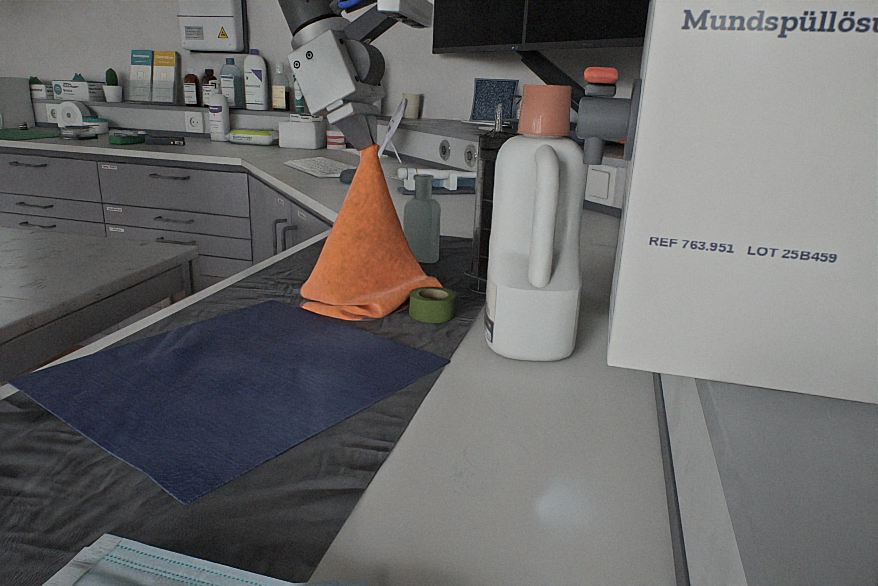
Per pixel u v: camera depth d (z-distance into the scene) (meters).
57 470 0.416
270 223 1.844
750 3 0.258
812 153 0.268
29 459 0.426
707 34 0.265
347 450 0.451
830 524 0.208
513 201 0.610
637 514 0.397
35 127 2.766
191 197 2.129
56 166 2.242
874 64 0.253
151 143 2.283
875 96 0.256
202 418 0.482
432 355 0.609
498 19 1.938
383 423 0.489
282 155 2.134
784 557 0.192
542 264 0.579
